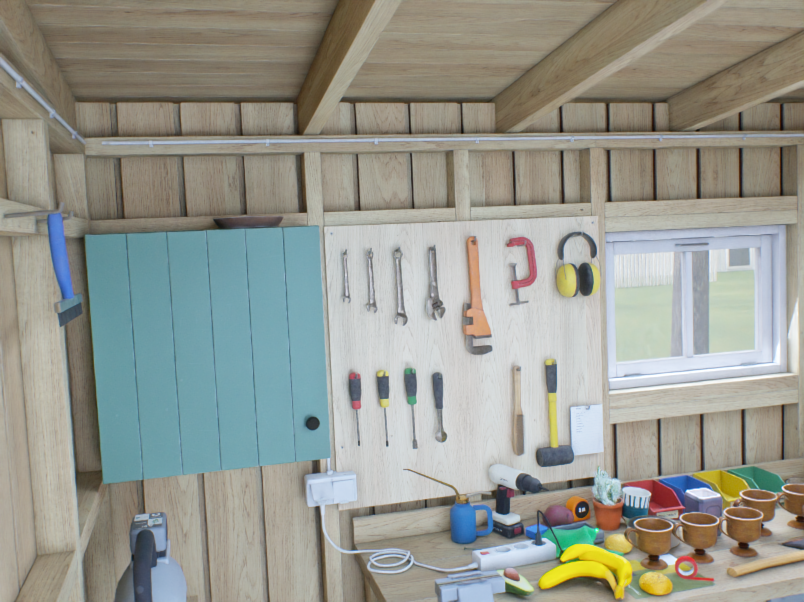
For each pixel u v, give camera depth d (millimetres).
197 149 2081
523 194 2402
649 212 2439
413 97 2301
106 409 1818
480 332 2248
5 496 1273
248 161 2185
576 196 2447
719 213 2503
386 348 2236
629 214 2421
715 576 1935
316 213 2173
